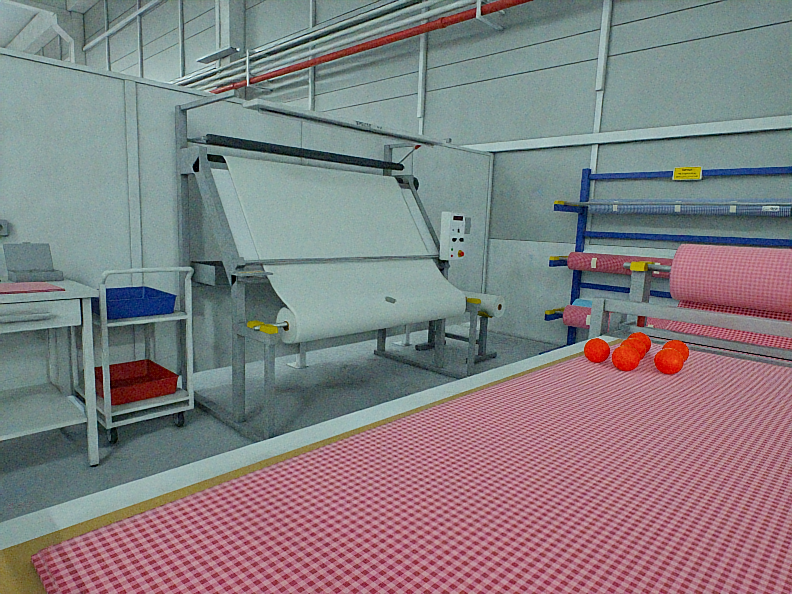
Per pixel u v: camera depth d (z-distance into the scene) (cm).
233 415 296.8
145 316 274.8
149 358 326.9
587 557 54.1
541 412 96.0
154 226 326.3
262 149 333.5
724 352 152.5
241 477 67.8
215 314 363.7
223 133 350.4
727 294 173.2
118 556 51.4
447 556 53.4
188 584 47.9
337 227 350.3
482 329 461.6
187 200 325.0
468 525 59.1
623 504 64.9
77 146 290.8
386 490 66.0
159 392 285.9
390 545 54.9
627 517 62.0
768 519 62.8
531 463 75.2
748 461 78.7
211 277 315.9
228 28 887.3
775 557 55.4
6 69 264.3
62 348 298.8
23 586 48.0
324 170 369.6
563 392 108.2
